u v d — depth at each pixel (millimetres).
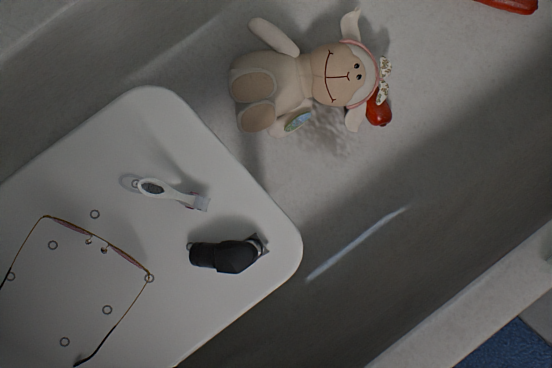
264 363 1683
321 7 1877
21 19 1449
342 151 1827
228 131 1833
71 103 1805
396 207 1803
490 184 1755
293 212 1805
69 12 1470
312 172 1819
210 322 1317
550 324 1909
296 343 1677
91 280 1327
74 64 1692
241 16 1868
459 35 1869
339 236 1795
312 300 1760
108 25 1642
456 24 1873
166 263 1331
